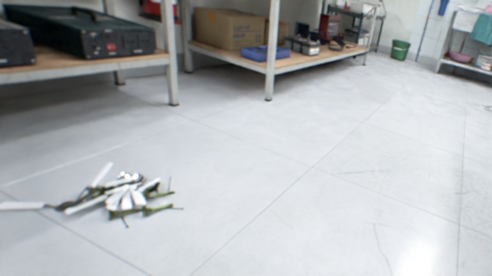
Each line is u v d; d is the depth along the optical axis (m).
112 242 0.674
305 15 2.921
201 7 1.675
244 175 1.003
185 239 0.723
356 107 1.884
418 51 4.105
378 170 1.227
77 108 1.155
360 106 1.919
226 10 1.794
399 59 3.963
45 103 1.138
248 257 0.716
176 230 0.742
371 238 0.864
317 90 2.027
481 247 0.932
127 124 1.130
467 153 1.596
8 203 0.695
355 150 1.345
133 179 0.819
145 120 1.185
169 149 1.044
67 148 0.931
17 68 0.823
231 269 0.678
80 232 0.679
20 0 1.074
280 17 2.553
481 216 1.087
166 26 1.194
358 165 1.229
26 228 0.659
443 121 2.010
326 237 0.829
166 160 0.985
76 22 1.002
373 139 1.497
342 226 0.883
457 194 1.191
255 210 0.865
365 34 3.688
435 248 0.884
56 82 1.247
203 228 0.765
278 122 1.435
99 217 0.727
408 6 3.976
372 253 0.813
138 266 0.637
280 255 0.741
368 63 3.326
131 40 1.083
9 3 1.051
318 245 0.797
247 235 0.776
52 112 1.093
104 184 0.765
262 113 1.490
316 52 2.110
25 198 0.730
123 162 0.929
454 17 3.354
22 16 1.000
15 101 1.106
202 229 0.762
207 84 1.685
